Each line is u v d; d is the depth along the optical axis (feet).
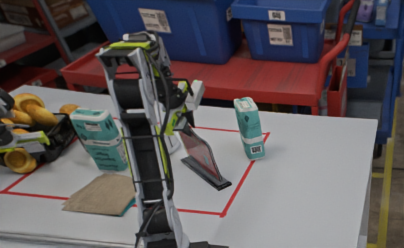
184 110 3.785
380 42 10.553
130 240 3.552
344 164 4.449
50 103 5.367
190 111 3.952
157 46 3.098
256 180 4.224
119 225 3.695
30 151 4.105
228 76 6.014
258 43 6.277
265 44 6.279
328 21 7.544
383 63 9.084
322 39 6.583
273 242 3.527
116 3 5.907
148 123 2.924
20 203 3.912
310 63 6.410
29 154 4.215
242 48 6.836
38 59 11.202
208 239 3.559
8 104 3.875
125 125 2.823
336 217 3.778
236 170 4.359
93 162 4.430
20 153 4.203
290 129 5.028
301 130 5.010
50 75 9.848
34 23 9.942
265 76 6.038
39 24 9.932
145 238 2.883
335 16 7.487
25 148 4.062
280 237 3.575
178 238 2.915
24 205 3.891
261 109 9.545
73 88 5.905
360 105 9.577
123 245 3.409
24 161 4.193
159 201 2.824
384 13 7.407
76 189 4.080
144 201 2.871
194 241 3.540
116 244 3.418
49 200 3.949
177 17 5.899
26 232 3.526
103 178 4.174
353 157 4.553
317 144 4.765
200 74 6.041
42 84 9.667
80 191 4.021
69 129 4.638
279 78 5.992
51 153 4.378
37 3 9.350
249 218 3.770
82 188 4.059
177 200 3.968
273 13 5.895
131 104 2.791
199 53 6.221
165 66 3.555
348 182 4.196
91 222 3.724
